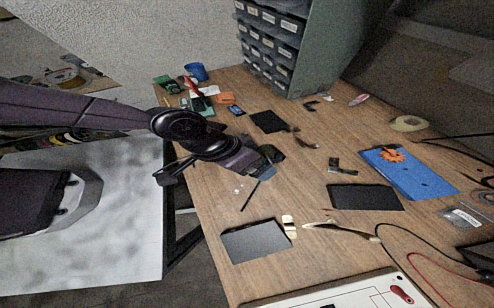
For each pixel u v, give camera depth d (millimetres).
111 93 837
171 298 854
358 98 420
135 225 321
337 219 285
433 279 228
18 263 305
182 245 351
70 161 440
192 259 945
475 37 238
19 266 302
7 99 72
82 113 91
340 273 243
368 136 376
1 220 245
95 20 396
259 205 314
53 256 305
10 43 722
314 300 220
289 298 225
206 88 530
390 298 213
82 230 327
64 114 87
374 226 273
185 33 479
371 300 214
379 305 210
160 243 297
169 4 399
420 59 319
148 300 861
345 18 253
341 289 223
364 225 275
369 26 280
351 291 221
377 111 416
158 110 121
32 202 283
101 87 783
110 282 271
